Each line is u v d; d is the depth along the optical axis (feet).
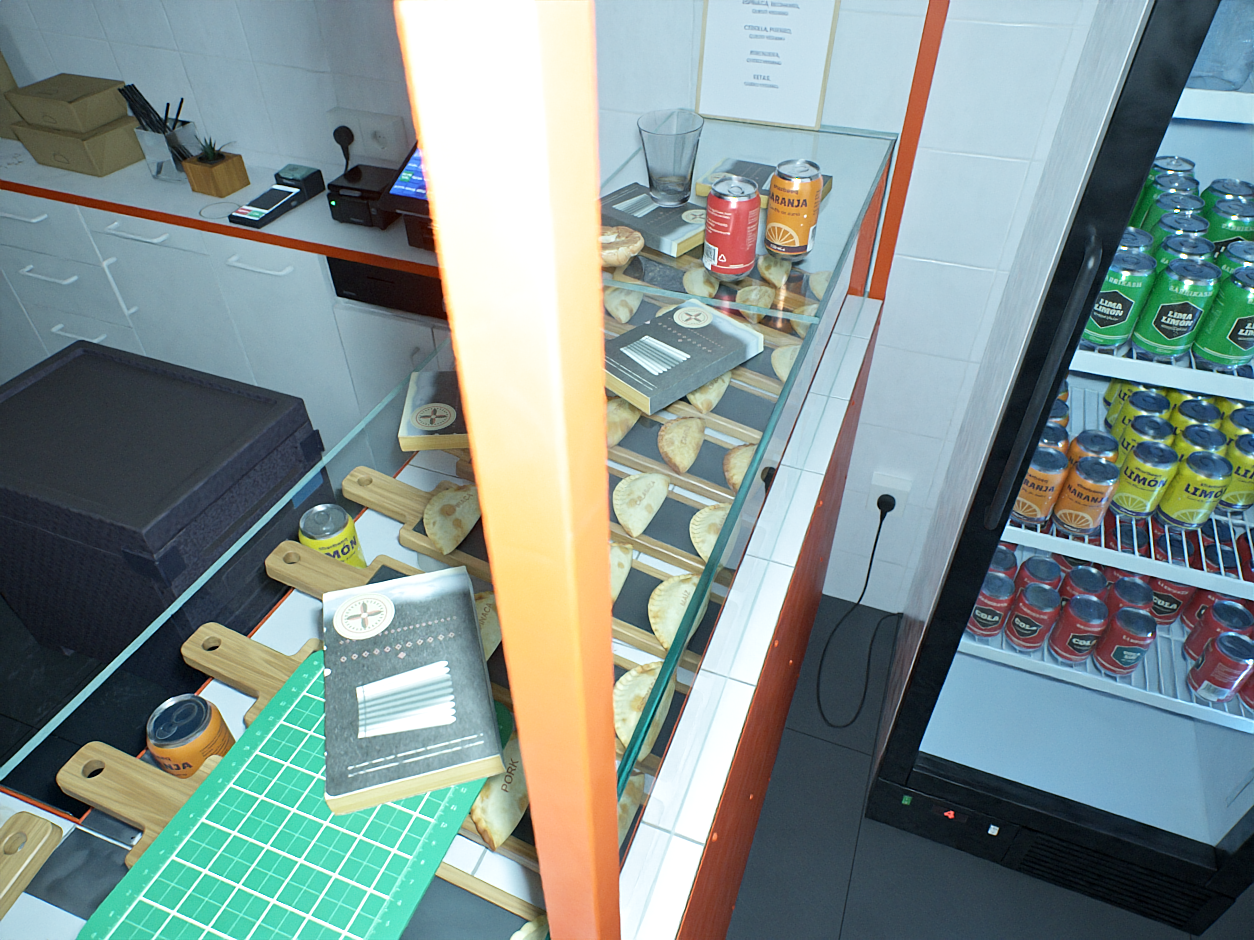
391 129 5.983
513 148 0.585
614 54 5.229
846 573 7.197
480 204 0.622
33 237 6.849
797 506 4.028
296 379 6.763
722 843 3.379
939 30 4.456
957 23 4.495
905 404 5.989
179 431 5.974
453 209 0.634
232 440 5.896
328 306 6.125
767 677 3.607
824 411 4.581
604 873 1.355
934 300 5.449
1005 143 4.756
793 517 3.972
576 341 0.717
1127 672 4.680
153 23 6.331
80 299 7.131
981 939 5.353
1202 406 4.466
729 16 4.785
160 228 6.258
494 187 0.609
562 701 1.014
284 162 6.676
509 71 0.552
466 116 0.583
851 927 5.401
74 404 6.217
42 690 6.779
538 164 0.587
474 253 0.652
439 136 0.600
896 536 6.752
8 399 6.265
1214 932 5.398
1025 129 4.680
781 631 3.758
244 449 5.777
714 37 4.865
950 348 5.610
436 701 1.976
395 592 2.223
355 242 5.792
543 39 0.547
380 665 2.053
